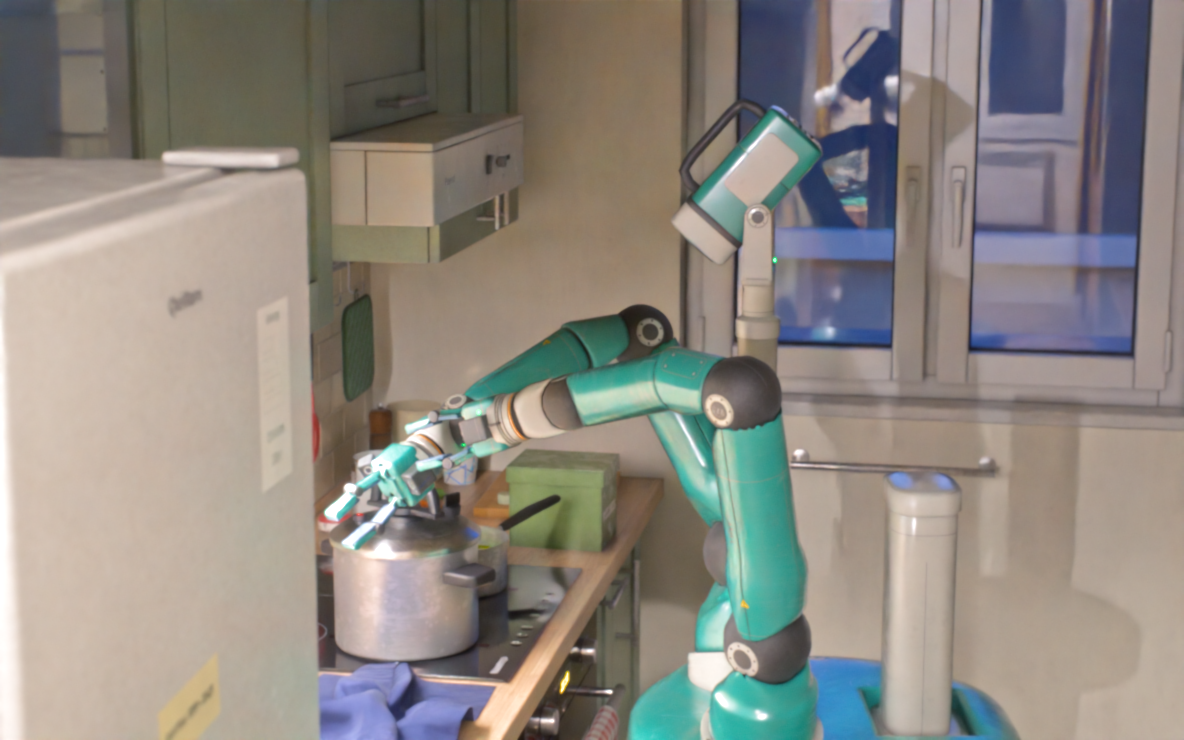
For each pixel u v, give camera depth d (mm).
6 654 1276
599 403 2580
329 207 2982
